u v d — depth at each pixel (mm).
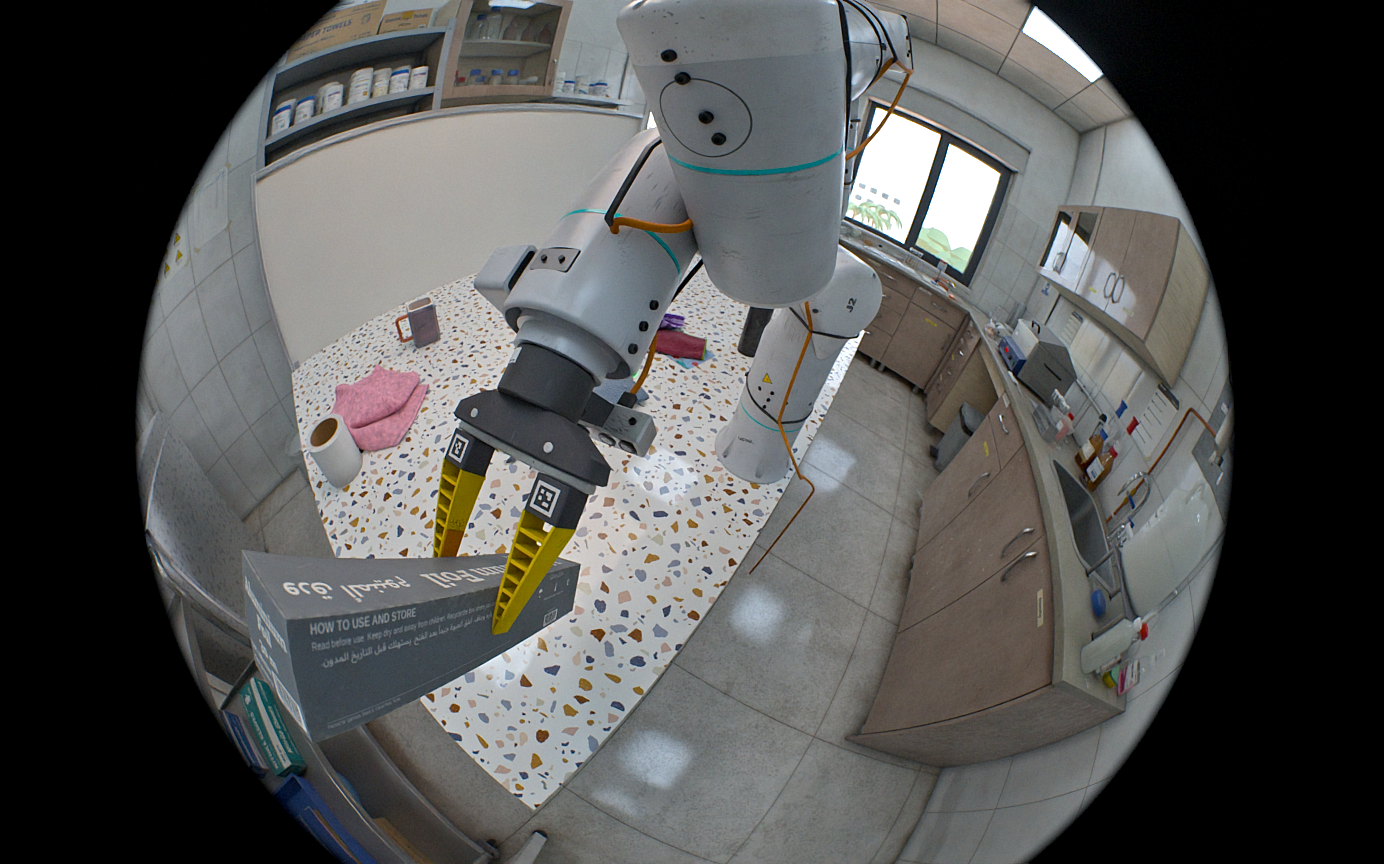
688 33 66
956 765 608
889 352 2595
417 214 771
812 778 741
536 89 988
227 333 446
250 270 459
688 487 629
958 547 1040
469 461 199
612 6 954
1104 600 329
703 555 541
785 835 563
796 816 624
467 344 804
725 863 477
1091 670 222
